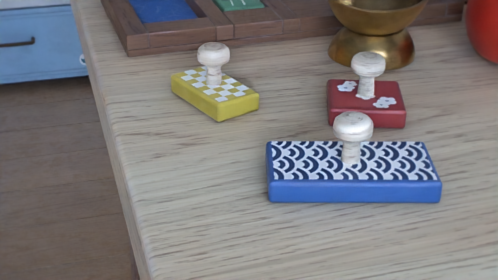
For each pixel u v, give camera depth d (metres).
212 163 0.389
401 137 0.415
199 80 0.450
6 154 1.933
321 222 0.343
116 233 1.635
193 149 0.402
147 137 0.413
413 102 0.453
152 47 0.514
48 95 2.241
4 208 1.719
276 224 0.342
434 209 0.353
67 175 1.845
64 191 1.782
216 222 0.343
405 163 0.366
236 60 0.509
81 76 2.363
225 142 0.409
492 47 0.487
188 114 0.438
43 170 1.865
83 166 1.882
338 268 0.314
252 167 0.386
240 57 0.514
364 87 0.430
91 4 0.609
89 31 0.556
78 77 2.356
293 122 0.430
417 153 0.375
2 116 2.120
